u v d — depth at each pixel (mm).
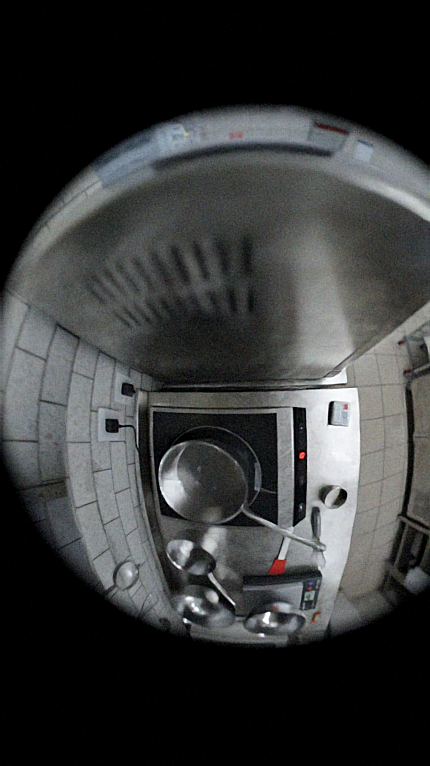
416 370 1274
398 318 208
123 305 168
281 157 52
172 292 166
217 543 401
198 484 374
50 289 92
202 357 362
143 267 123
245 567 375
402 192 53
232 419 419
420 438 1067
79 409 255
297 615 211
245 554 394
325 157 68
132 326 218
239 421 418
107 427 326
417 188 786
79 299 130
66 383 221
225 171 55
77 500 178
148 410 516
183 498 338
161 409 427
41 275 69
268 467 391
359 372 1480
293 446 411
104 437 320
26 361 118
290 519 357
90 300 139
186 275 157
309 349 334
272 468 391
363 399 1420
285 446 407
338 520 423
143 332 240
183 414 421
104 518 232
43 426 148
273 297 189
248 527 351
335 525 418
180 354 339
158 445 400
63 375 212
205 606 275
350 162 75
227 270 160
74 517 149
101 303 152
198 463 388
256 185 67
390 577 720
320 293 178
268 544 406
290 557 387
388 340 1567
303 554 389
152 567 303
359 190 59
